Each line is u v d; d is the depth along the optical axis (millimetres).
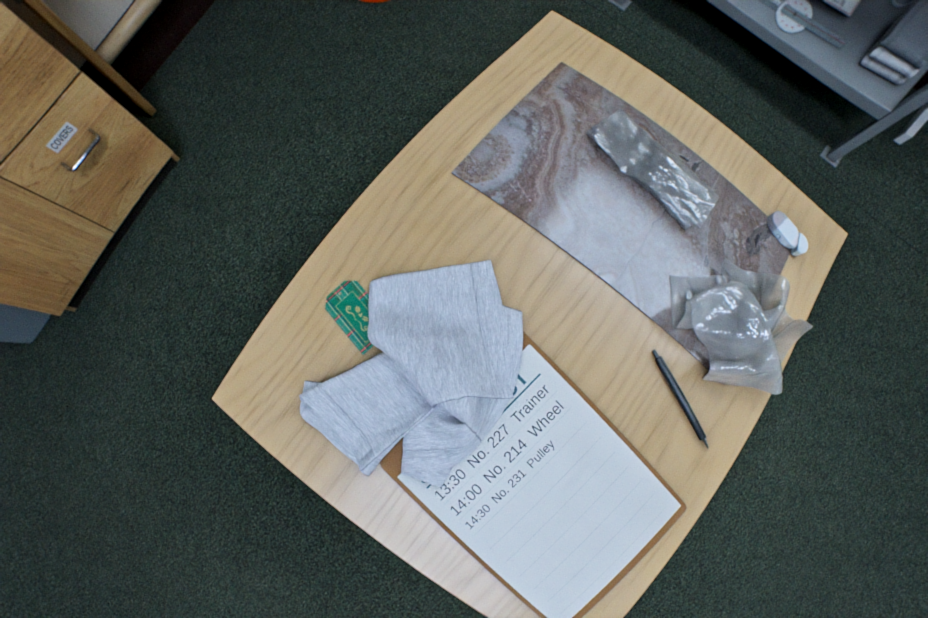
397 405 481
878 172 1300
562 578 490
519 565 490
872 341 1275
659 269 505
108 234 1154
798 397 1266
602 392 502
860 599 1240
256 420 499
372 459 476
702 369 504
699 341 502
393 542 495
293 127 1292
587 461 495
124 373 1259
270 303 1269
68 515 1239
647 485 494
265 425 499
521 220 509
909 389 1269
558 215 507
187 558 1238
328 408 484
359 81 1300
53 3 1057
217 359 1262
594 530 492
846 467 1257
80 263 1122
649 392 502
